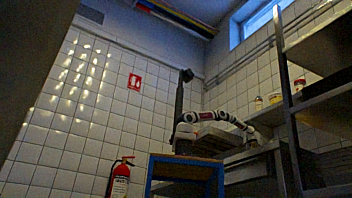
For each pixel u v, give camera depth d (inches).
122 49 128.09
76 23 119.38
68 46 115.12
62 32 13.71
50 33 13.94
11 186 87.89
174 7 138.11
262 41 116.76
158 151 116.96
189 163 57.78
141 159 111.76
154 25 144.30
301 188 53.84
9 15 13.19
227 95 124.85
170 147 120.64
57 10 12.65
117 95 117.47
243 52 125.20
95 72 116.57
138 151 112.43
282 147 60.19
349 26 61.30
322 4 97.18
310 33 63.96
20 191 88.47
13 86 18.44
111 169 100.45
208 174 65.76
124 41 128.42
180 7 146.55
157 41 141.05
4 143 27.38
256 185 67.99
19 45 14.92
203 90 143.88
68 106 105.41
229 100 122.58
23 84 18.15
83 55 116.90
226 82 128.85
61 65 110.41
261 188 69.77
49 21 13.27
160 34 144.01
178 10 138.99
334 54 68.66
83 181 98.04
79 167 99.11
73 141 101.44
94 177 100.29
